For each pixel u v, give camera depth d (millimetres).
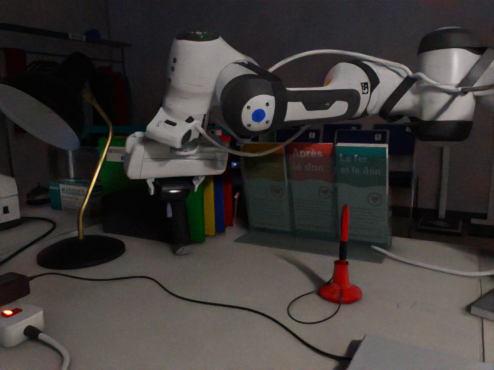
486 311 593
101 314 631
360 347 496
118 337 567
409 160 3781
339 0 3810
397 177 3325
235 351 529
